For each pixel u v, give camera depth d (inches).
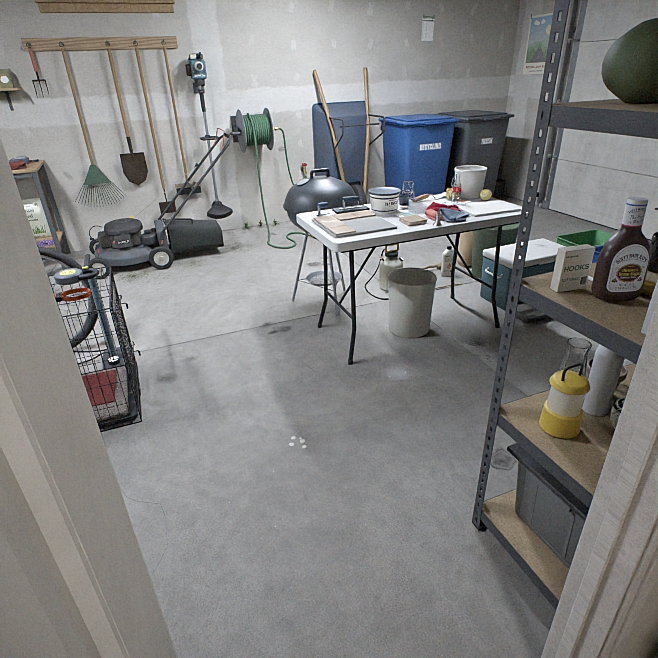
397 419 89.66
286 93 186.28
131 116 170.37
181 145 178.06
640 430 33.23
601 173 184.06
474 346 111.80
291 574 62.85
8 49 150.22
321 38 182.39
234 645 55.31
